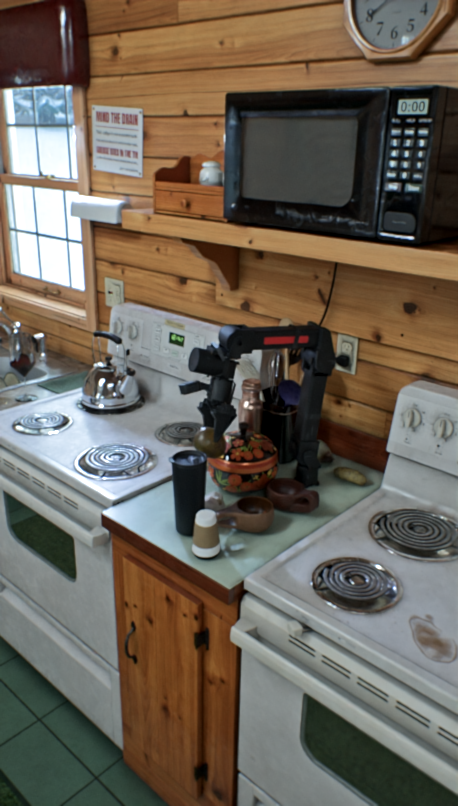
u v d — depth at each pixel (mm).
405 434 1723
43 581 2105
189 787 1760
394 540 1554
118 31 2216
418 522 1638
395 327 1772
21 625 2337
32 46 2386
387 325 1787
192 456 1564
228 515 1578
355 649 1252
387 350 1831
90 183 2519
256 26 1843
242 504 1649
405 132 1252
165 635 1640
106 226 2531
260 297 2068
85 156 2474
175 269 2329
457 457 1635
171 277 2355
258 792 1596
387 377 1854
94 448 1996
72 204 2442
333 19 1683
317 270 1895
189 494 1533
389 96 1257
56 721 2176
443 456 1660
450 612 1340
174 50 2069
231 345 1573
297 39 1768
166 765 1815
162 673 1699
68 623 2061
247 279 2085
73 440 2060
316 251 1479
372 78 1654
